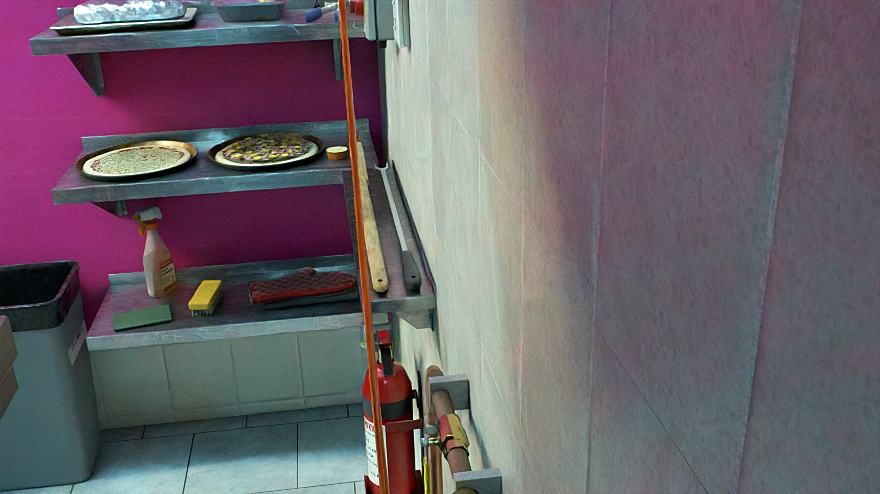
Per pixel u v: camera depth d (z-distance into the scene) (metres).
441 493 1.371
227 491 2.441
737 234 0.373
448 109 1.176
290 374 2.759
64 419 2.383
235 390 2.752
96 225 2.480
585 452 0.643
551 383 0.728
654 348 0.483
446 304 1.370
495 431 1.020
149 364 2.670
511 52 0.772
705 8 0.385
